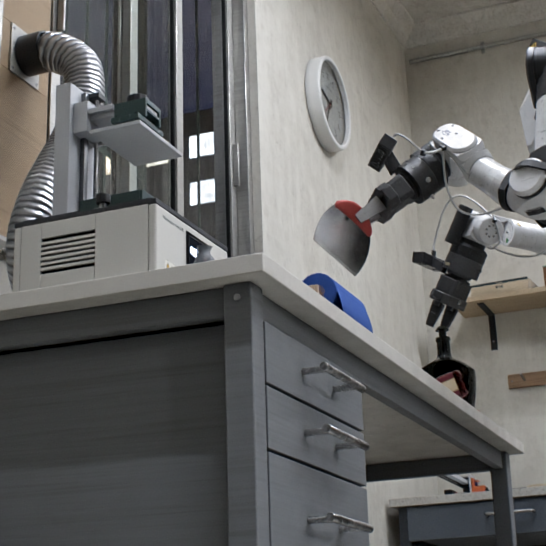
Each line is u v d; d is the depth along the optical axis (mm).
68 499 1700
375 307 4161
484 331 4621
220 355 1671
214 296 1667
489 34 4999
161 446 1665
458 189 4846
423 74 5071
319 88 3845
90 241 1803
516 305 4520
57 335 1755
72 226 1825
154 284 1666
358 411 1956
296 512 1651
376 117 4570
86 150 2013
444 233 4814
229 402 1597
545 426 4412
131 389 1713
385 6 4878
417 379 2192
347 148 4171
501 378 4537
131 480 1668
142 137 1943
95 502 1681
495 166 2461
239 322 1627
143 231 1769
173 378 1690
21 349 1963
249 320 1622
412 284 4642
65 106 2009
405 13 4994
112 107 1983
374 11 4806
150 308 1704
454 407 2424
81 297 1710
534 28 4922
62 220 1836
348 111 4096
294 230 3563
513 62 4915
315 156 3848
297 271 3529
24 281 1831
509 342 4567
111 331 1719
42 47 2366
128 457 1681
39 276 1822
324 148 3932
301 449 1705
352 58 4411
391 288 4375
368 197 4301
